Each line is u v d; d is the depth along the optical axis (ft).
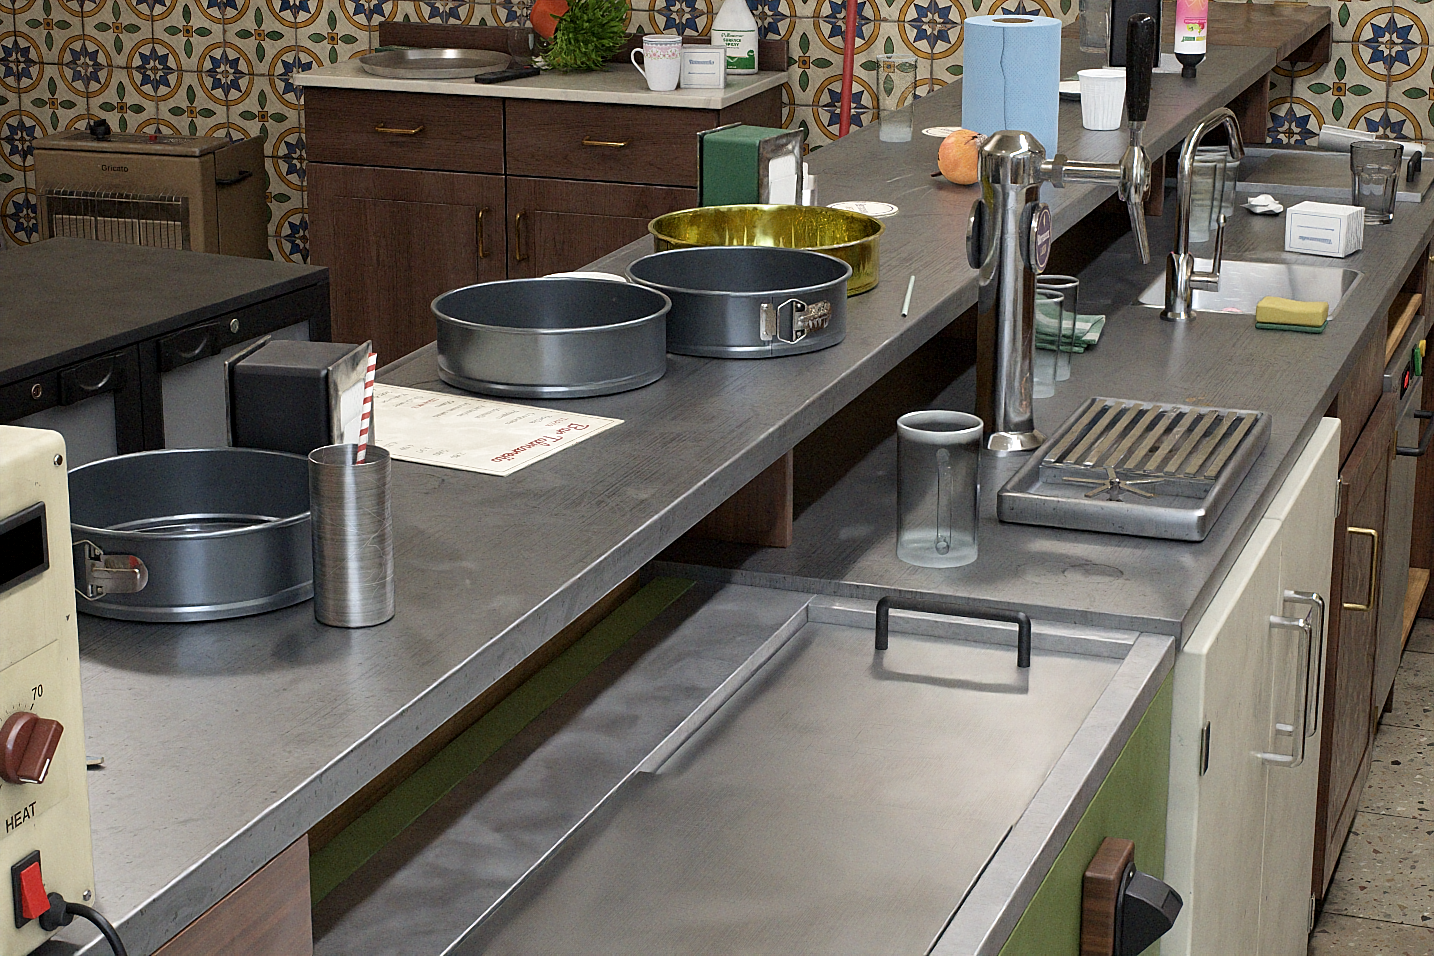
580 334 8.772
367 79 20.339
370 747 6.063
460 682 6.480
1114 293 13.058
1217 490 9.540
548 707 8.002
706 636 8.575
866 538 9.378
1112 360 11.794
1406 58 19.193
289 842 5.748
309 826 5.826
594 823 7.198
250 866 5.598
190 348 12.691
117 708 6.202
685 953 6.471
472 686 6.547
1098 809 7.676
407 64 20.970
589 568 7.183
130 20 22.610
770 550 9.250
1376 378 13.590
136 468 7.354
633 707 7.988
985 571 9.037
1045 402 11.118
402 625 6.741
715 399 8.826
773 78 20.441
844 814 7.256
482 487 7.876
